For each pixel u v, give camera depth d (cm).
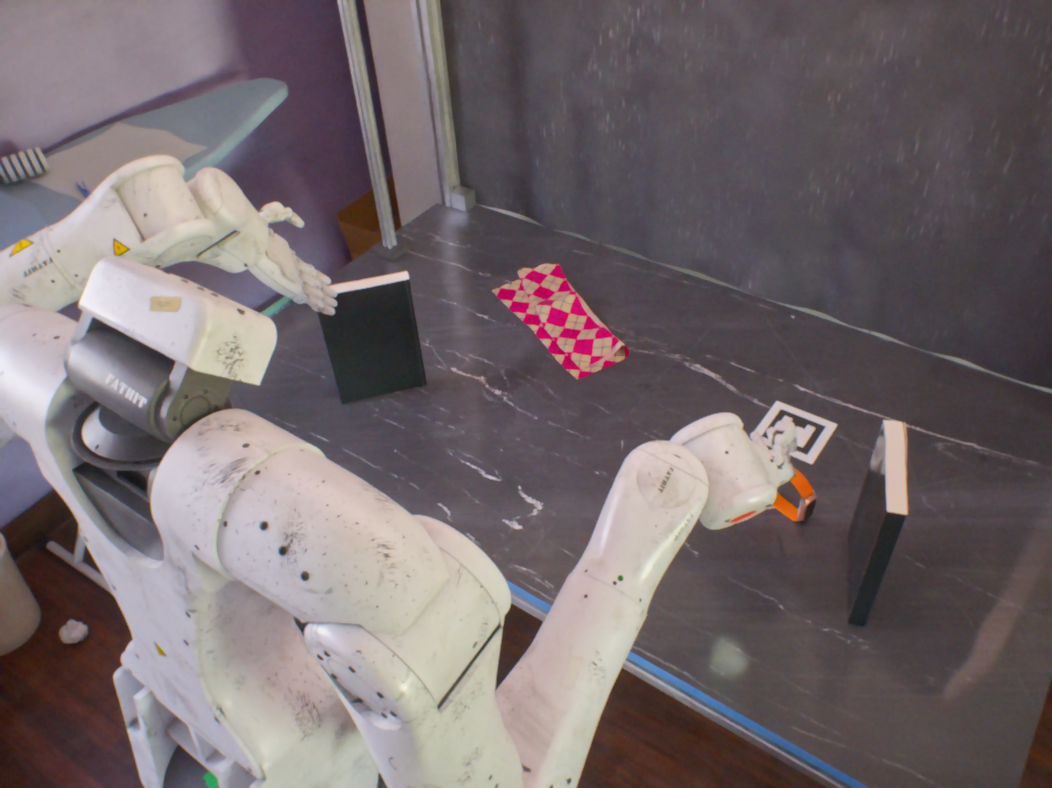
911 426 129.3
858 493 120.4
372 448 132.1
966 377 136.5
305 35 237.9
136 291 58.5
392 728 54.2
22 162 171.8
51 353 64.3
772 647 103.6
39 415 62.7
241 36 220.7
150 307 57.6
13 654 195.9
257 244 105.0
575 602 77.1
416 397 140.2
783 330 147.7
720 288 157.6
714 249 156.1
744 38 130.2
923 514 117.0
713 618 107.0
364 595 50.4
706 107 140.8
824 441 128.0
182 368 56.2
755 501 81.0
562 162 164.8
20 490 212.0
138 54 199.1
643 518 78.9
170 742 85.5
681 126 145.3
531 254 169.3
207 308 55.8
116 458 58.8
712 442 83.2
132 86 200.6
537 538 117.7
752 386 137.7
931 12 113.0
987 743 93.7
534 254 169.2
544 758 69.7
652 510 79.0
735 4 128.2
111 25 191.6
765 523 117.4
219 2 212.1
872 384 136.5
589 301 156.8
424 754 54.8
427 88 168.3
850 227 137.9
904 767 92.3
